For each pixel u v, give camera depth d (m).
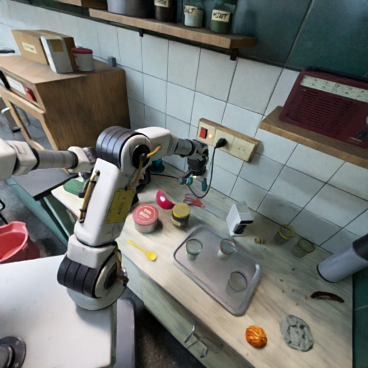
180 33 0.502
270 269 0.719
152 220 0.734
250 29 0.561
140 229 0.746
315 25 0.480
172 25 0.526
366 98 0.408
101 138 0.351
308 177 0.690
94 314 0.434
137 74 0.897
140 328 1.210
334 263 0.660
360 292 0.666
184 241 0.750
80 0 0.659
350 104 0.425
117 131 0.349
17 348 0.374
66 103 0.781
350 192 0.636
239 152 0.761
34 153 0.398
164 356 1.127
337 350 0.561
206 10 0.599
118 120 1.044
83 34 0.962
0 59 0.810
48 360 0.372
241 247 0.773
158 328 1.221
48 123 0.764
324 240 0.791
